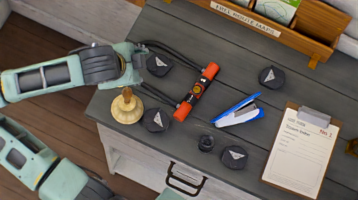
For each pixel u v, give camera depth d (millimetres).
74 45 2659
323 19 1617
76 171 1311
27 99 2573
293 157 1637
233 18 1732
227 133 1650
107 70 1245
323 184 1624
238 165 1599
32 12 2595
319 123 1667
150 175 2402
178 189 1848
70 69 1258
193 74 1694
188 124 1650
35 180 1302
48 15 2564
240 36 1737
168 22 1736
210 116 1661
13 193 2449
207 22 1743
